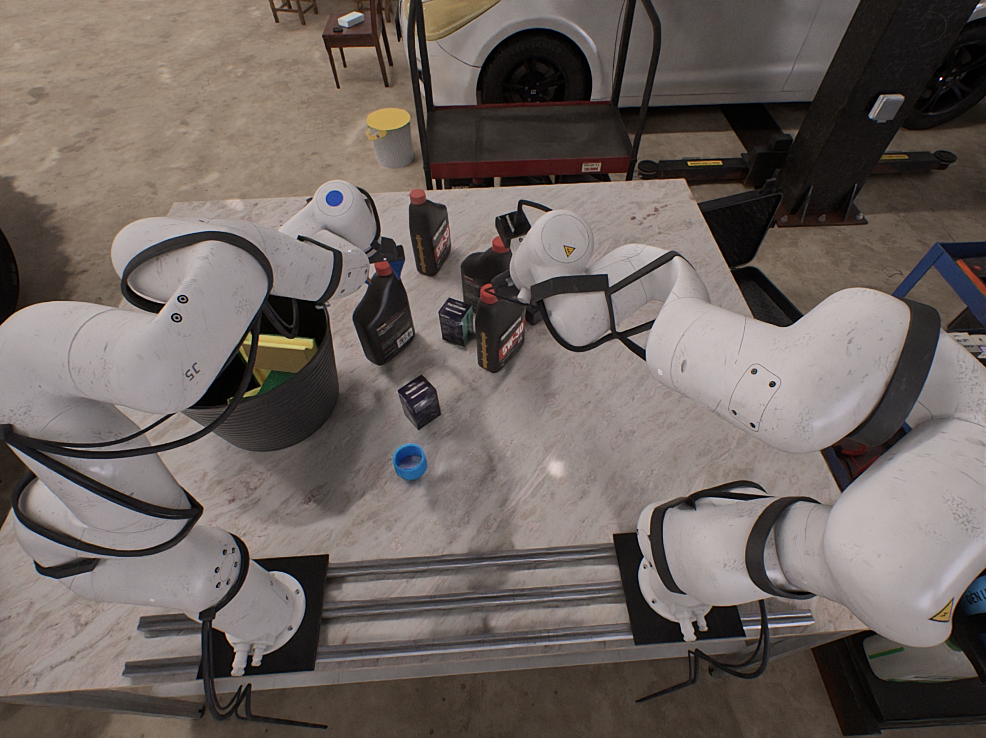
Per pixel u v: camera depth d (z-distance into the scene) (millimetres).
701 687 1504
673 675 1523
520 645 810
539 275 569
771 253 2660
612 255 576
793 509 495
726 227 2150
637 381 1137
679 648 1361
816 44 2927
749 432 386
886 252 2657
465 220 1490
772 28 2847
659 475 1000
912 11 2051
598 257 1387
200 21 4638
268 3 4896
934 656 1193
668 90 3105
